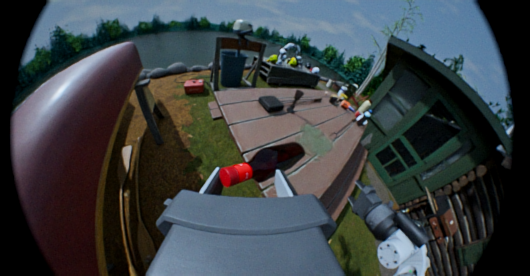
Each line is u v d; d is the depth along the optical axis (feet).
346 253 1.983
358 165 3.093
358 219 2.948
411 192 2.950
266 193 0.995
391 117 4.114
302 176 1.220
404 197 3.340
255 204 0.180
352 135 2.307
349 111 3.627
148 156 2.651
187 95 5.233
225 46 4.260
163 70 5.981
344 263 1.723
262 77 9.446
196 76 6.918
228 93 1.946
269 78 7.824
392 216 0.397
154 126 2.719
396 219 0.342
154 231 1.457
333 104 3.307
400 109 3.517
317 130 1.922
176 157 3.044
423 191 2.190
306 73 9.383
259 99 1.905
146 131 3.154
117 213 1.154
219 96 1.817
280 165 0.430
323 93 3.760
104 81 0.679
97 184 0.400
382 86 4.126
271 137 1.499
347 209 3.237
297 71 8.616
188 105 4.747
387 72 6.502
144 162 2.471
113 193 1.382
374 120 5.111
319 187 1.165
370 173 5.050
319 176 1.273
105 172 0.559
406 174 3.400
